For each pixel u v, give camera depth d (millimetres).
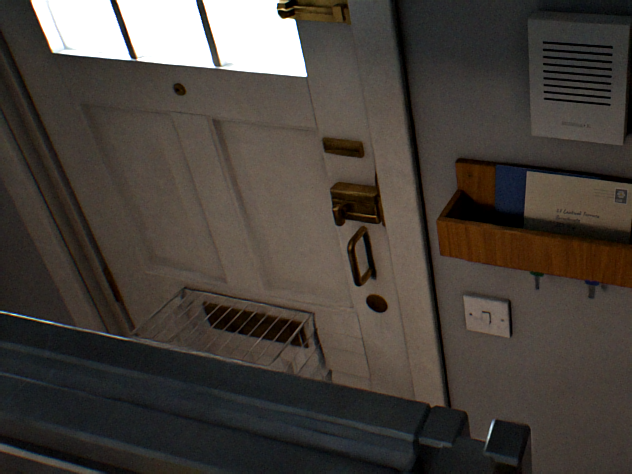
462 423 200
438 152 848
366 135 913
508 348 996
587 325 926
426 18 757
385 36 764
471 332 1001
